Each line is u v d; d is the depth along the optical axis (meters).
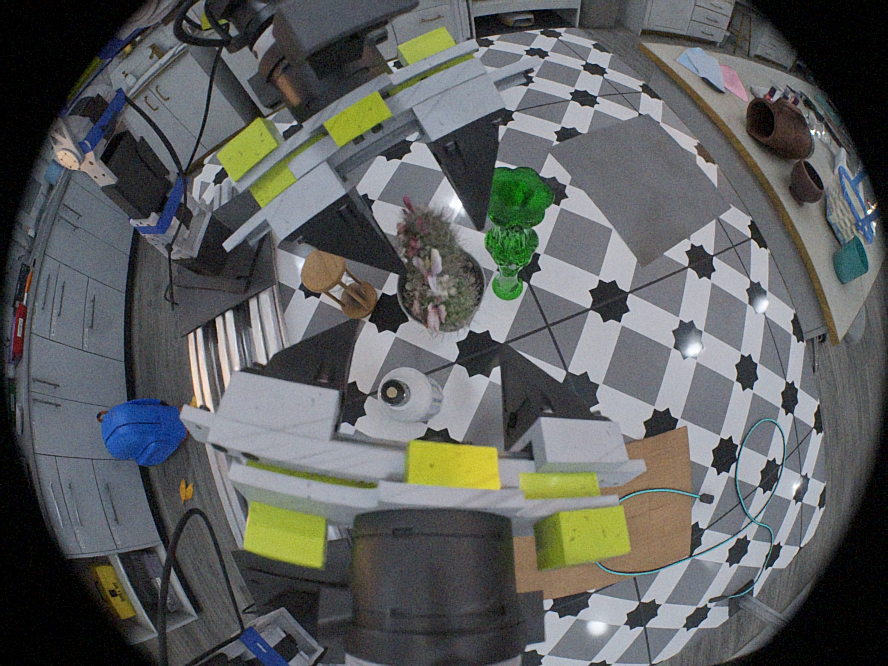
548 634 0.344
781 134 0.334
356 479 0.104
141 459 1.019
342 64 0.117
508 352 0.185
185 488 1.202
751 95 0.456
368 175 0.545
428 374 0.456
